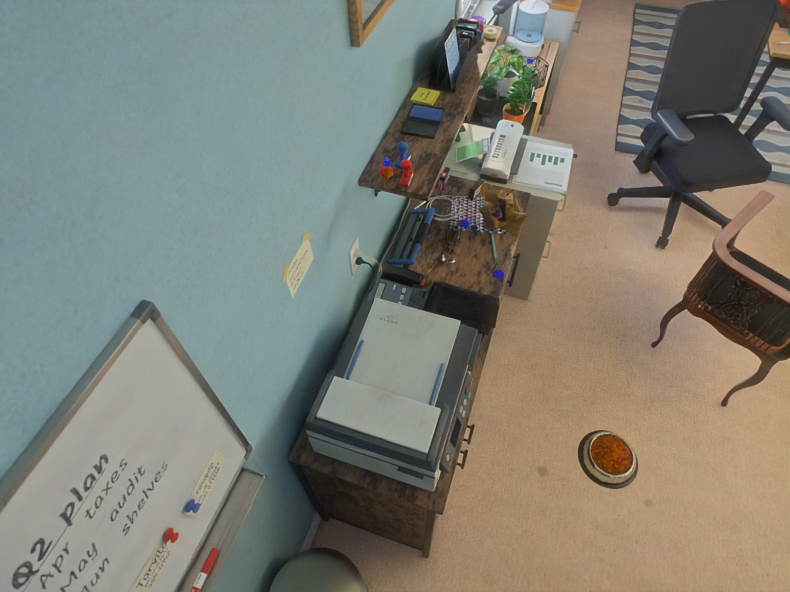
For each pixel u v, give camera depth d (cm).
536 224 228.2
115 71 60.8
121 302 71.3
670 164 266.5
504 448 225.0
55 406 65.0
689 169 260.4
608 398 239.0
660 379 244.7
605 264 286.5
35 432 63.0
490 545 202.2
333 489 161.8
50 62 53.0
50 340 61.7
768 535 204.5
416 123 166.2
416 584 194.3
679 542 202.9
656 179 327.7
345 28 117.3
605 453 216.2
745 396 239.6
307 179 118.2
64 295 62.0
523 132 256.4
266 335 118.4
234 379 108.9
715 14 248.8
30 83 51.6
